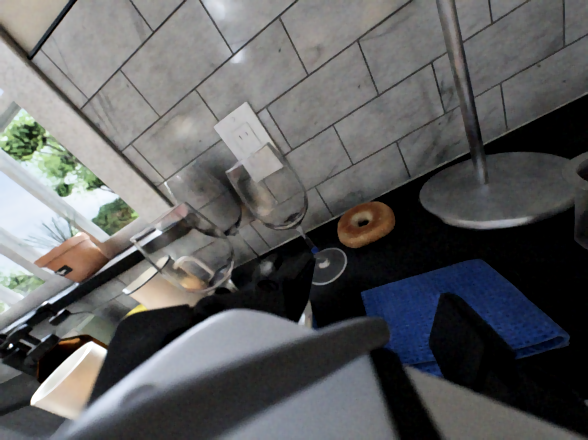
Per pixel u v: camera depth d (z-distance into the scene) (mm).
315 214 386
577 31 254
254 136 315
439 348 92
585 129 238
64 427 332
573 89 282
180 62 280
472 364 69
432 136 316
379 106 298
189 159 343
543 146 252
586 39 257
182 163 346
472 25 254
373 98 295
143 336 57
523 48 263
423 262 217
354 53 270
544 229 179
